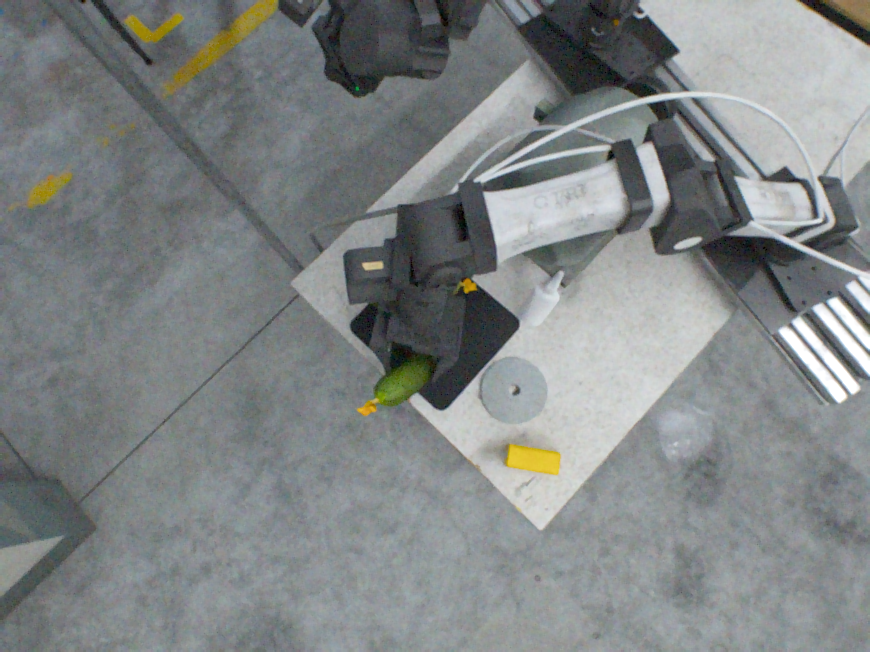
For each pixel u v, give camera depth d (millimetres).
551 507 717
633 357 762
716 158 815
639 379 754
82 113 1797
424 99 1744
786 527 1373
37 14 1912
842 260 734
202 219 1676
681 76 825
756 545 1366
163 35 1860
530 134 664
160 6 1893
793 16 889
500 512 1417
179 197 1699
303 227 1652
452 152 858
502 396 749
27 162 1760
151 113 444
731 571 1354
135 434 1518
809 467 1406
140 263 1649
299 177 1696
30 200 1724
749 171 780
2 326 1620
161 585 1414
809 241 628
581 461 730
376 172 1686
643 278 790
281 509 1447
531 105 872
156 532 1448
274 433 1499
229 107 1774
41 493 1393
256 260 1632
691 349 760
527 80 884
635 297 783
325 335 1562
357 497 1445
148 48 1850
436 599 1372
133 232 1677
